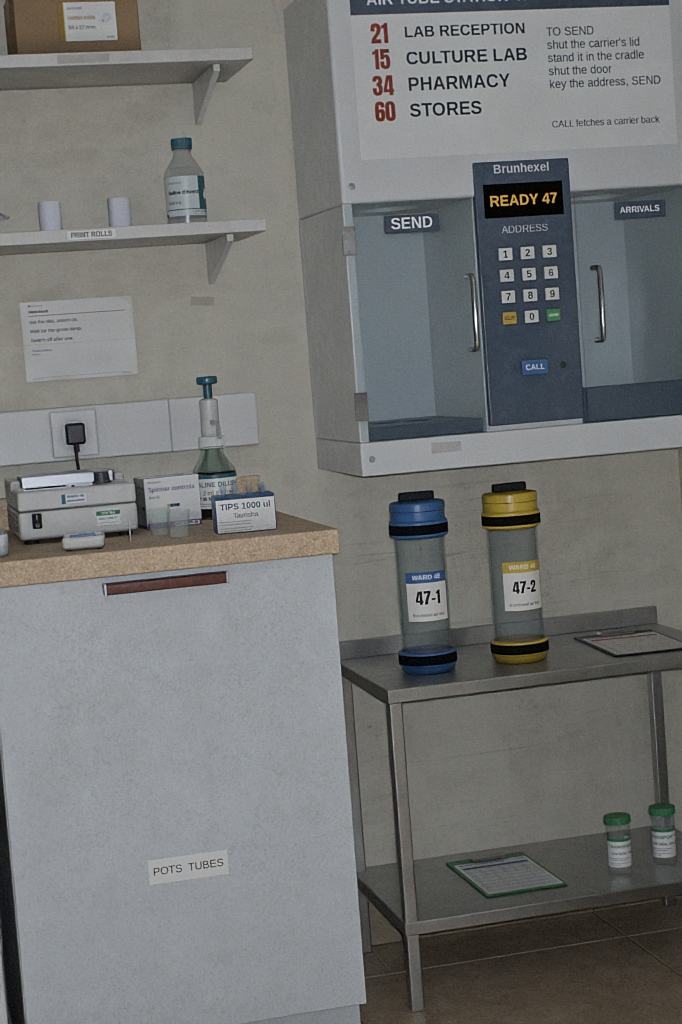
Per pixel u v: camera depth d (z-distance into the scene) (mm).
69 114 3475
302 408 3620
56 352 3492
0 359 3473
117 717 2973
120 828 2986
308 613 3039
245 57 3287
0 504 3468
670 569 3833
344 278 3298
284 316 3600
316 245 3473
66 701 2951
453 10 3292
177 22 3513
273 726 3037
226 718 3017
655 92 3395
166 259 3537
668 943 3606
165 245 3520
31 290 3478
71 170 3482
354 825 3657
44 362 3488
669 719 3854
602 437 3414
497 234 3335
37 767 2947
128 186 3510
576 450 3403
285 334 3603
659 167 3407
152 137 3515
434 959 3615
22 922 2957
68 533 3145
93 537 2974
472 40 3304
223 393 3580
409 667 3404
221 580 2975
